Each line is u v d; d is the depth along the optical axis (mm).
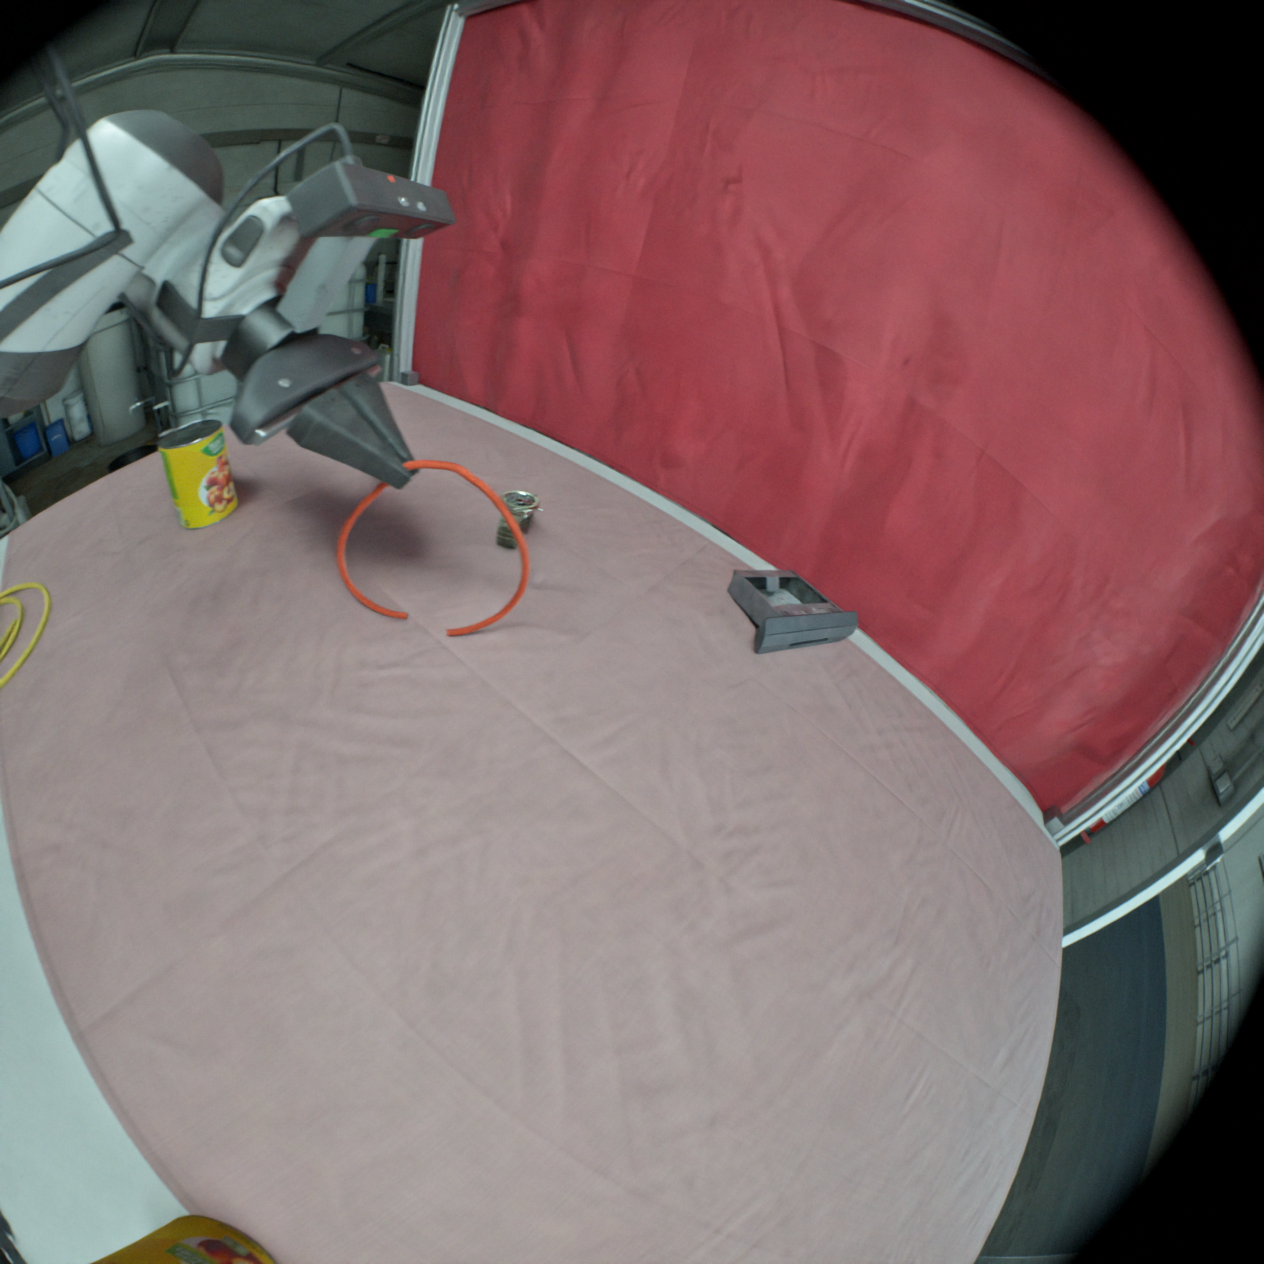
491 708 324
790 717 371
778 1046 193
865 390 349
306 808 251
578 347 559
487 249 534
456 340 682
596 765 308
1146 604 163
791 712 375
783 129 194
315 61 1049
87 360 1647
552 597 414
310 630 341
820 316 335
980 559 337
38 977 124
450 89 326
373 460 245
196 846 217
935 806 331
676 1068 185
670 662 386
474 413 711
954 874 281
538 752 307
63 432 2056
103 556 355
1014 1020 174
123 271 100
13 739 209
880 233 221
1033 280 123
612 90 249
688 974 223
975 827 320
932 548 382
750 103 186
